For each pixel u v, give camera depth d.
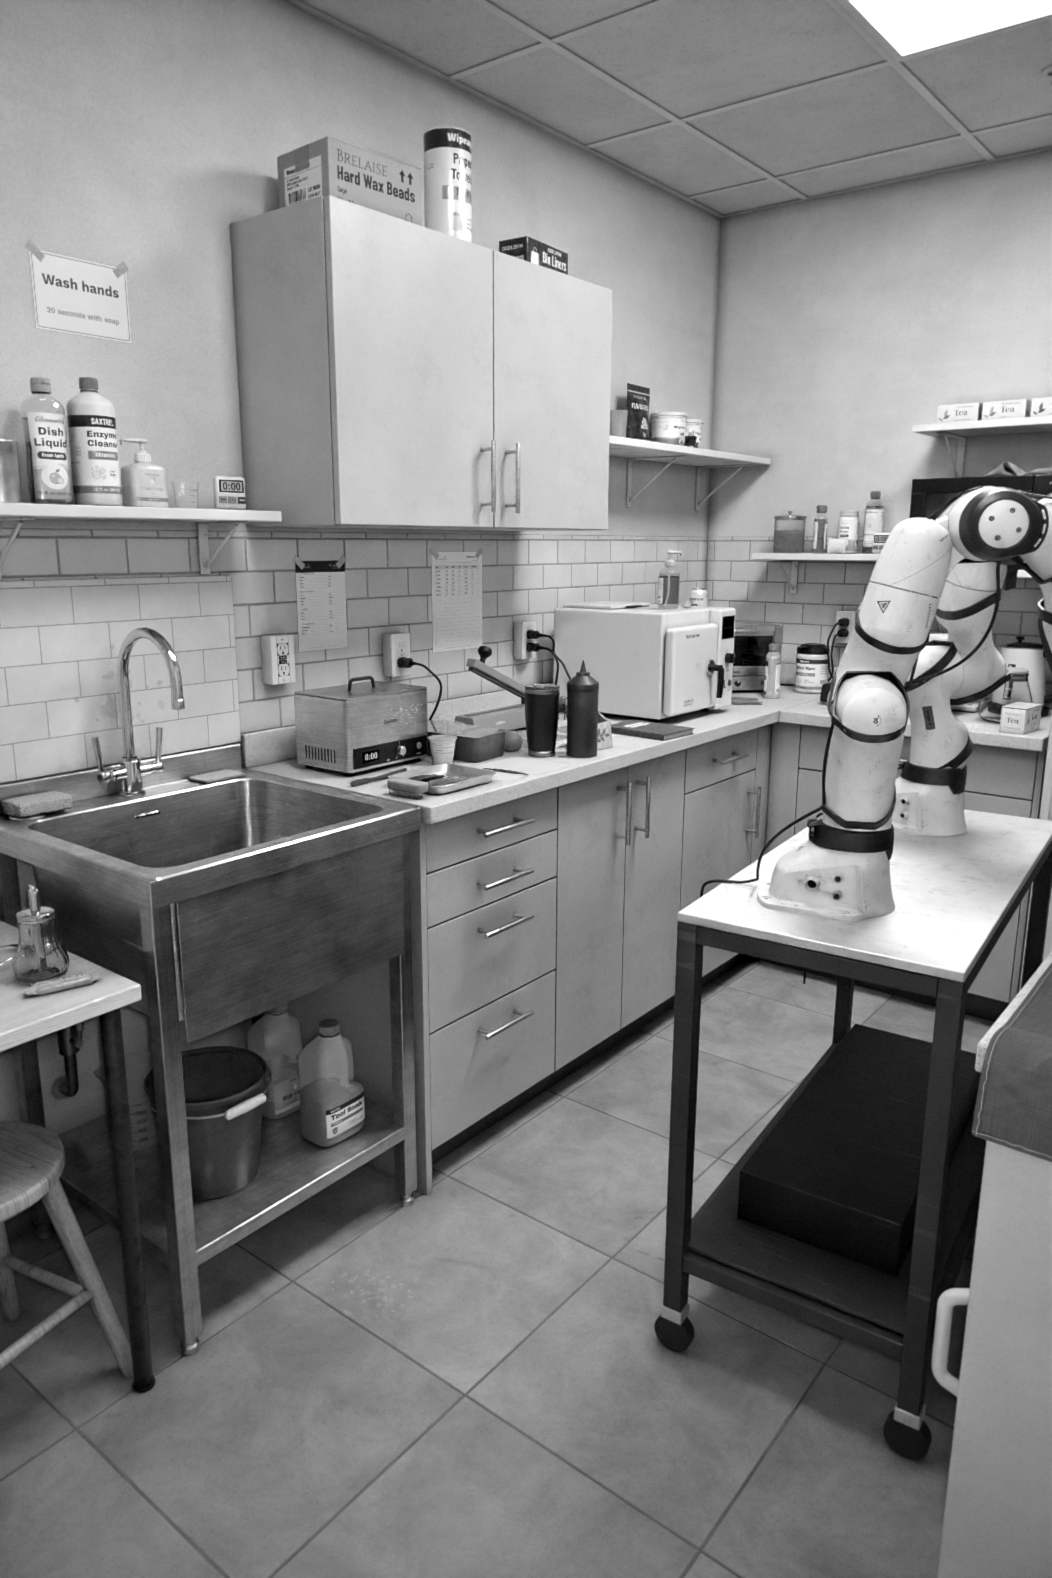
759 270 3.787
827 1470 1.660
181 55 2.137
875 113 2.913
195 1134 1.964
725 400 3.953
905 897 1.797
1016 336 3.311
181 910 1.720
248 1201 2.010
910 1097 2.158
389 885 2.099
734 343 3.893
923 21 2.384
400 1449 1.697
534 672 3.350
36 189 1.953
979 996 3.236
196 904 1.742
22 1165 1.698
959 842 2.129
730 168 3.342
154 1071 1.778
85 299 2.052
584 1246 2.188
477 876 2.341
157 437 2.214
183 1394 1.806
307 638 2.605
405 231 2.249
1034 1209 1.118
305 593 2.580
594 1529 1.560
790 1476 1.650
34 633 2.061
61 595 2.093
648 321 3.572
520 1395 1.805
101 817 2.124
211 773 2.397
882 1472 1.657
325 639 2.651
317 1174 2.096
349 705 2.353
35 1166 1.694
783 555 3.707
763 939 1.648
